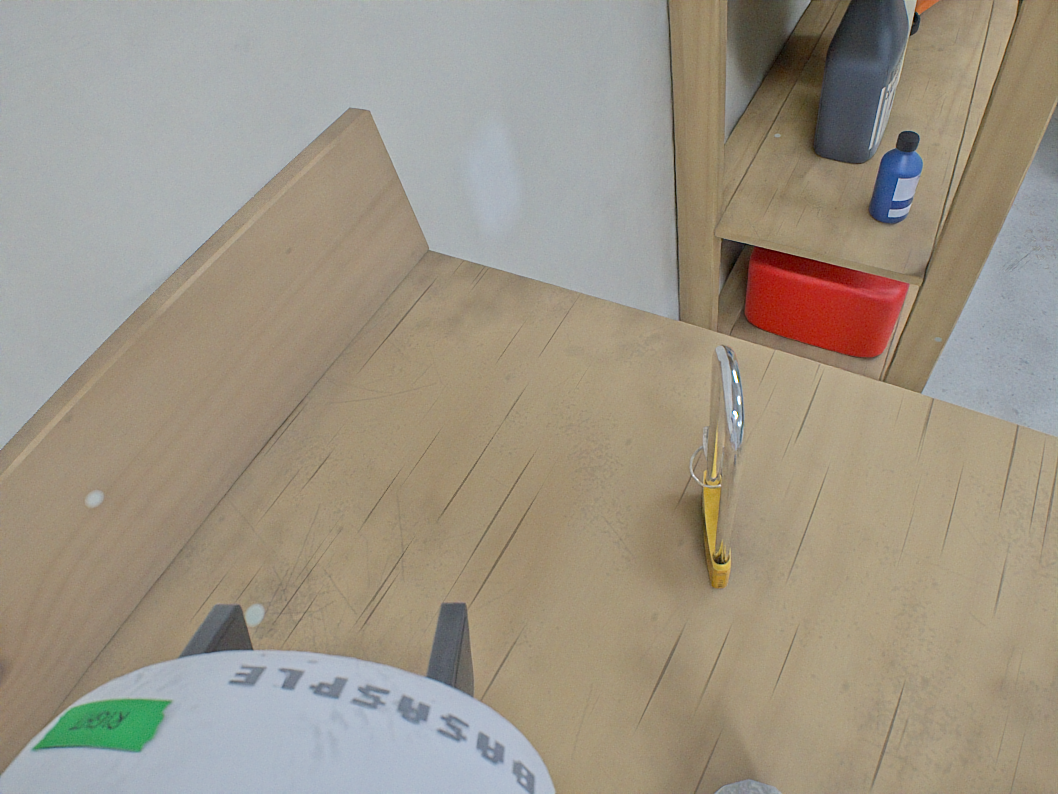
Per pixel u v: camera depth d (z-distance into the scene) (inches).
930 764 9.22
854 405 13.11
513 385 15.27
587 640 11.51
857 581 11.09
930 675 9.94
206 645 3.82
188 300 12.66
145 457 12.89
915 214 36.40
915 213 36.44
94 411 11.64
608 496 13.10
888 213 35.77
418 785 2.43
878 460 12.30
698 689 10.64
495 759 2.75
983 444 12.00
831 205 38.18
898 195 34.57
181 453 13.64
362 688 2.81
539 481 13.63
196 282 12.69
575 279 30.63
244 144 13.79
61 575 11.96
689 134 34.47
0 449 11.30
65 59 10.20
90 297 11.97
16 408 11.35
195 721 2.51
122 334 12.03
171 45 11.69
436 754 2.61
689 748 10.14
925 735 9.46
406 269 18.19
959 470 11.81
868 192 38.21
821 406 13.26
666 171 36.48
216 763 2.32
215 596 13.58
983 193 28.06
